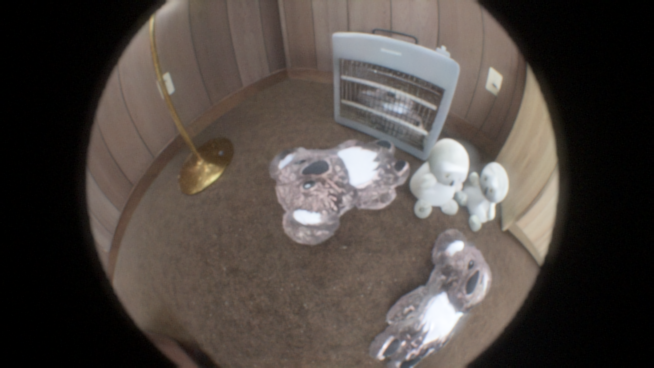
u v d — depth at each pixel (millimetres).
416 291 212
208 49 426
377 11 361
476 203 284
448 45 301
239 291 256
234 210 380
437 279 206
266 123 608
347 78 394
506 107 250
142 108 284
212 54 465
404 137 425
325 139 521
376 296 247
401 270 273
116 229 207
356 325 211
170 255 282
